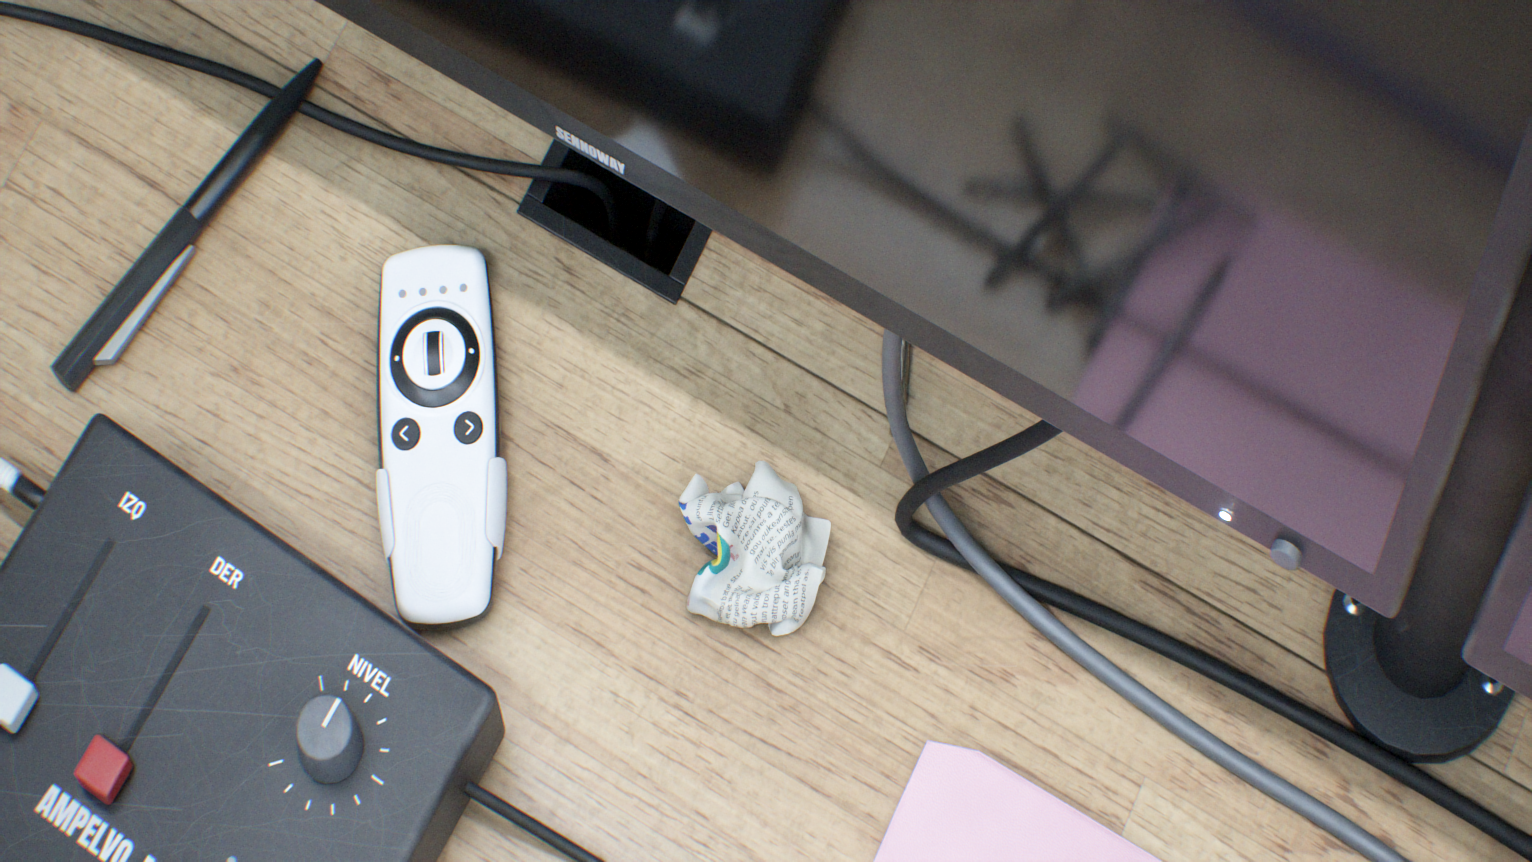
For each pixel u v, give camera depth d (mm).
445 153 1119
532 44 892
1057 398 883
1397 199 714
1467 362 751
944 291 870
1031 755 1043
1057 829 1031
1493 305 727
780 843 1033
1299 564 876
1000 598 1063
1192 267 787
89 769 994
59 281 1109
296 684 1014
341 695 1012
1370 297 752
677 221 1240
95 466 1042
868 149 832
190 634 1020
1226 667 1047
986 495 1076
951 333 888
